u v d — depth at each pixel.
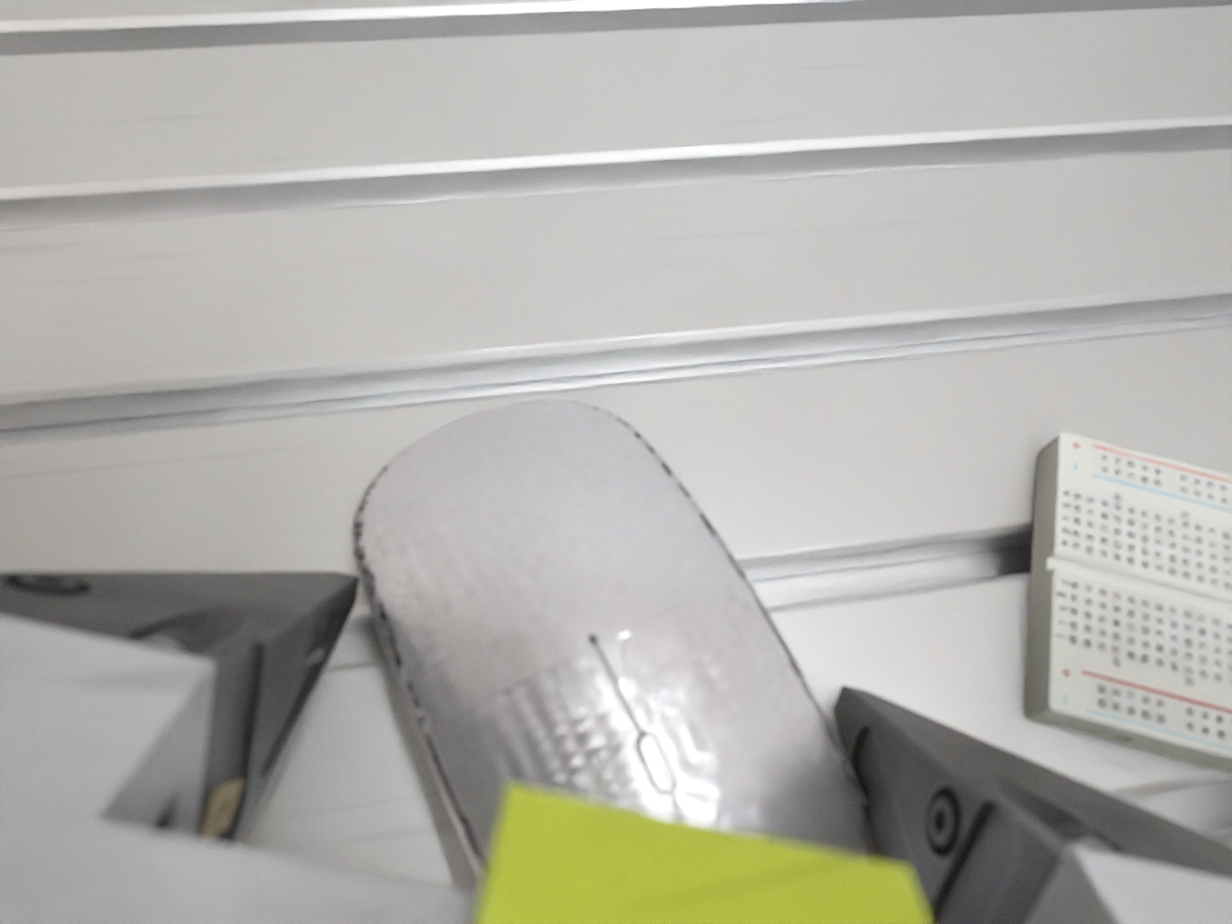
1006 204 0.209
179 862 0.060
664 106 0.213
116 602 0.098
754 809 0.127
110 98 0.200
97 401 0.173
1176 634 0.159
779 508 0.172
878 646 0.162
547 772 0.126
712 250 0.196
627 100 0.213
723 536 0.169
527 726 0.129
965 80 0.225
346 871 0.063
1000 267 0.201
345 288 0.185
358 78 0.209
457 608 0.138
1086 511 0.167
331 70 0.209
